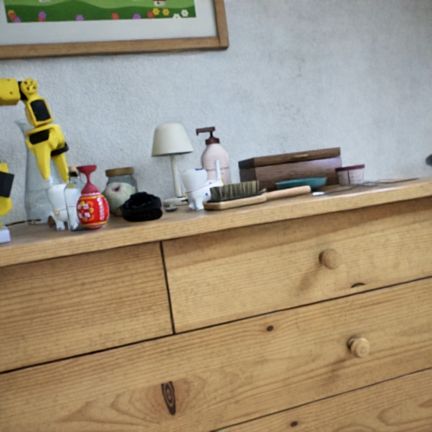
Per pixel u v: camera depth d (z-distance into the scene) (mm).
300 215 634
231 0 1107
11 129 988
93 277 583
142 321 606
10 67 979
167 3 1050
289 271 662
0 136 983
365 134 1240
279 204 631
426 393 749
